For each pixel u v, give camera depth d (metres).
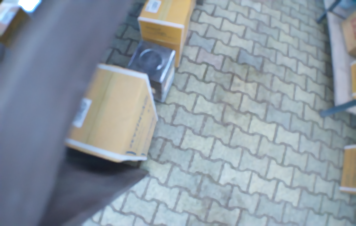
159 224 1.110
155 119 1.186
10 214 0.107
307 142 1.280
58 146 0.157
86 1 0.132
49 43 0.111
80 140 0.552
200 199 1.160
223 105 1.331
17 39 0.099
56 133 0.149
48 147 0.142
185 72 1.393
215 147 1.250
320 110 1.357
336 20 1.403
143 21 0.972
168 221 1.114
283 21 1.585
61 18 0.113
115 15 0.187
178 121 1.288
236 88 1.371
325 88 1.415
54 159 0.155
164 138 1.256
